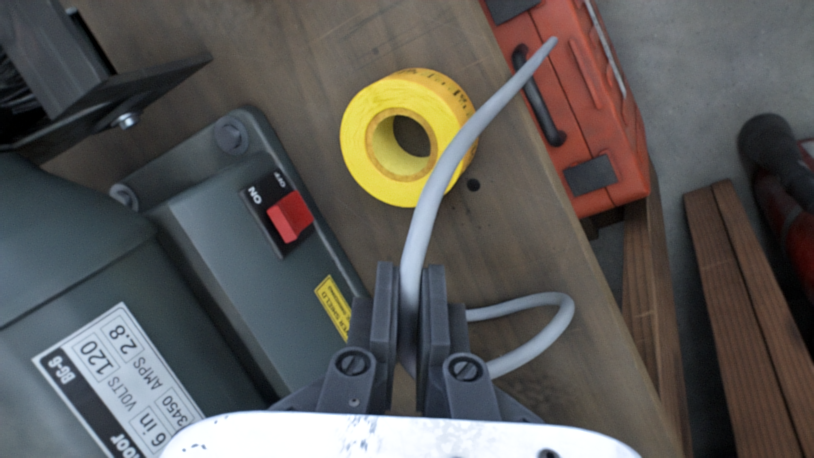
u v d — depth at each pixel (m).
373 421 0.115
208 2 0.331
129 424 0.242
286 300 0.323
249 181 0.322
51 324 0.229
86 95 0.225
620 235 1.262
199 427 0.111
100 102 0.249
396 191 0.306
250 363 0.326
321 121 0.340
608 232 1.268
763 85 1.048
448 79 0.301
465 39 0.292
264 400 0.318
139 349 0.250
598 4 1.081
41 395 0.227
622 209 1.034
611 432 0.368
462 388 0.143
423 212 0.182
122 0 0.349
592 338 0.343
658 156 1.164
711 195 1.105
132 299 0.254
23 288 0.223
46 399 0.228
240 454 0.107
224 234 0.307
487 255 0.342
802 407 0.573
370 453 0.108
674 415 0.509
